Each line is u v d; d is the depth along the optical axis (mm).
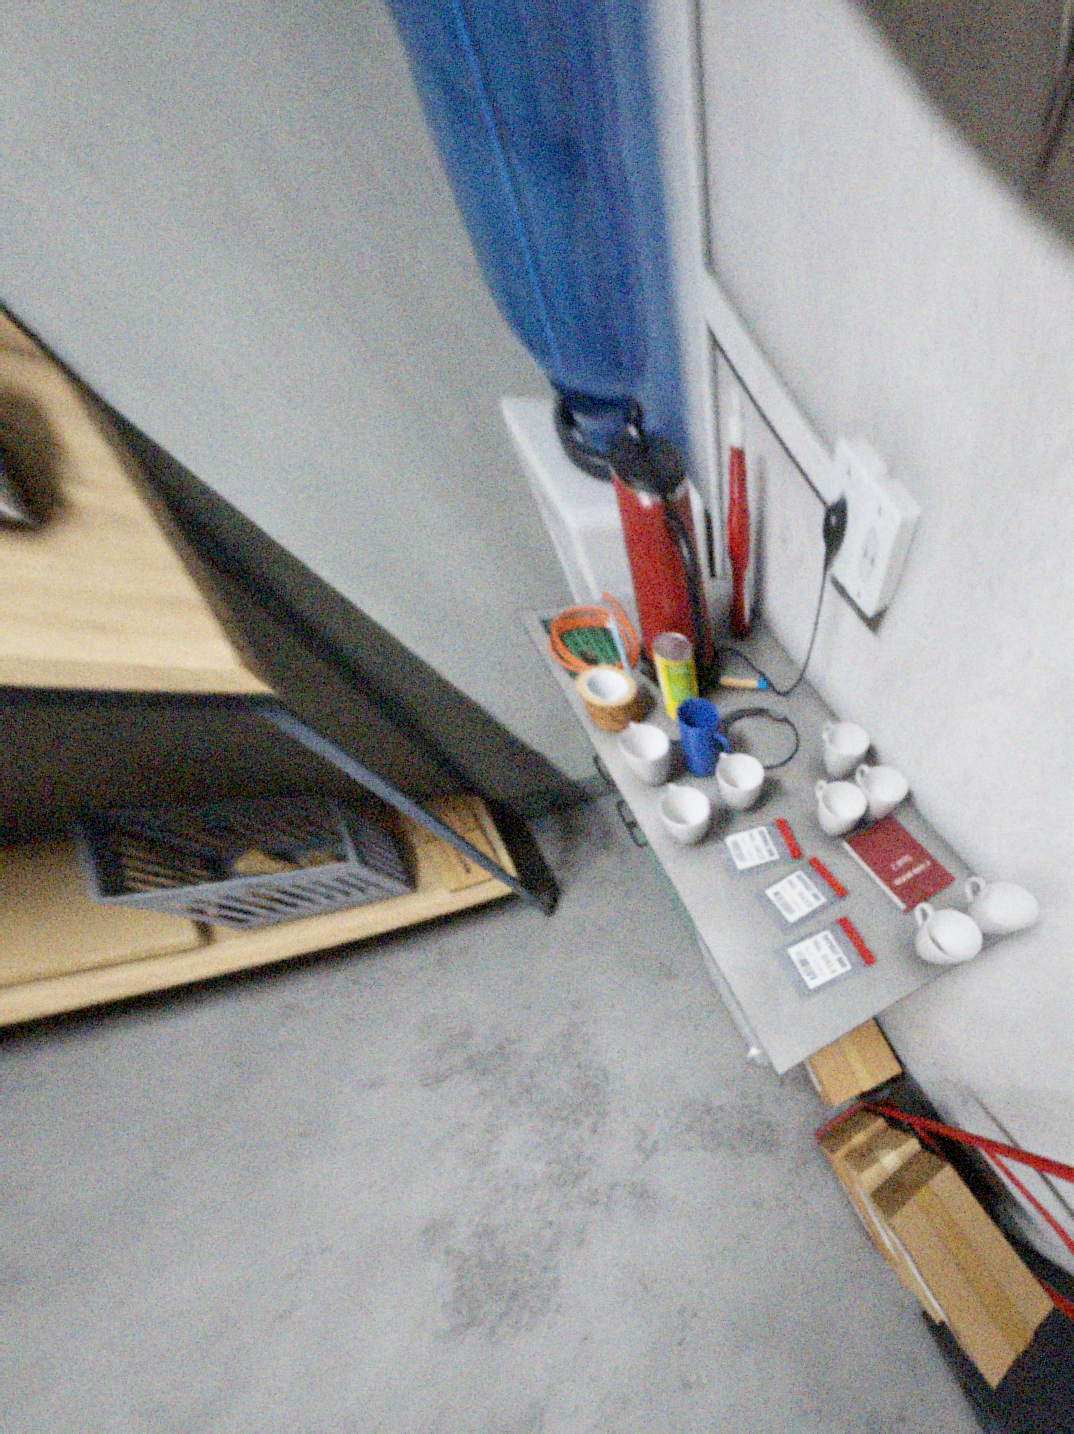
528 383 951
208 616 694
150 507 765
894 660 596
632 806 624
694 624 617
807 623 732
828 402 571
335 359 875
